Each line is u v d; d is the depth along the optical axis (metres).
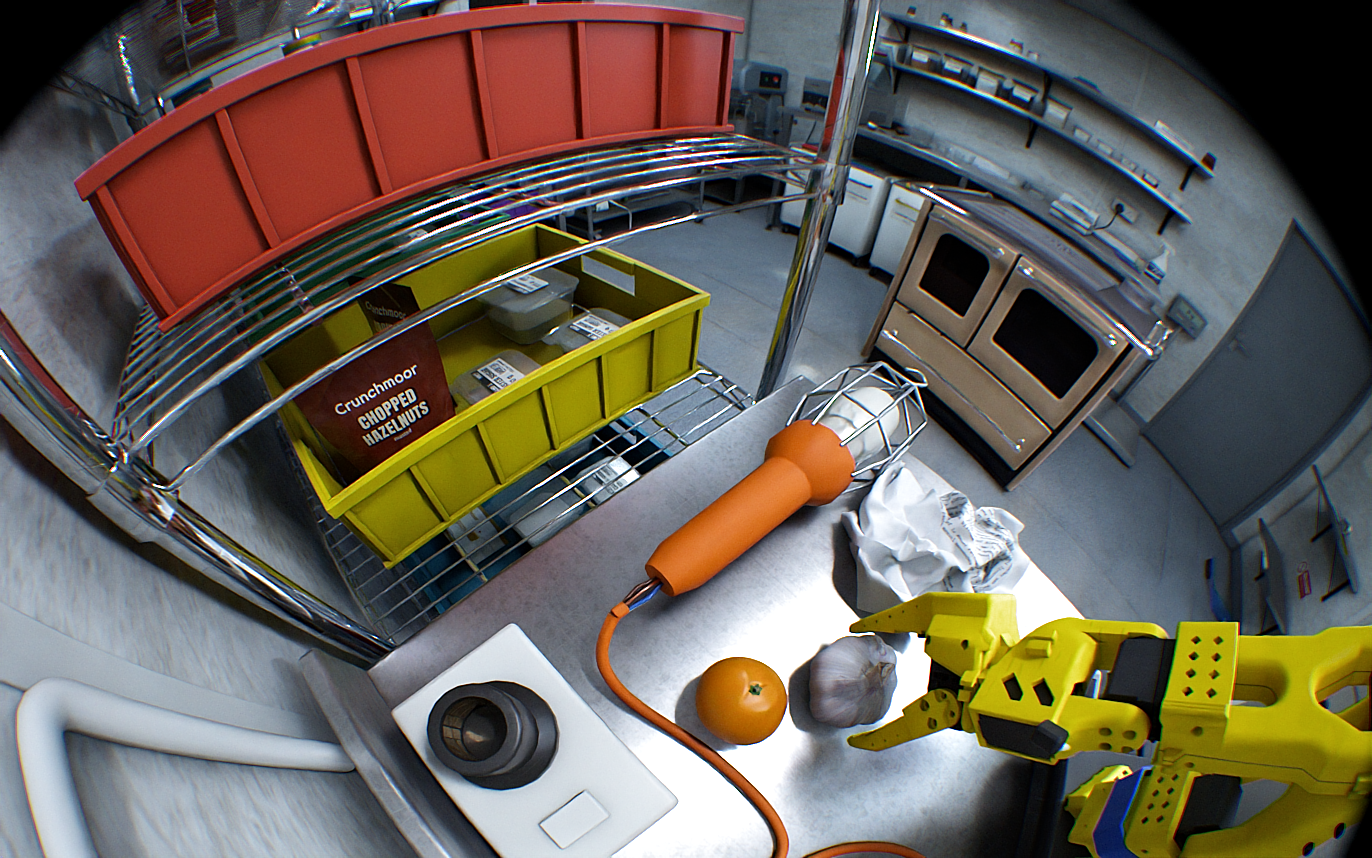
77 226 0.103
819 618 0.290
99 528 0.118
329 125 0.119
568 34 0.133
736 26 0.156
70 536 0.095
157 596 0.145
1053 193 1.228
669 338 0.449
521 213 1.824
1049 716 0.117
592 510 0.327
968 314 1.158
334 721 0.201
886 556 0.297
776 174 0.281
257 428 0.527
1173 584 1.244
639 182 2.313
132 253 0.094
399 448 0.389
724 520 0.258
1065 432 1.067
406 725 0.225
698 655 0.280
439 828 0.188
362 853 0.165
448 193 0.196
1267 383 0.688
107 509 0.107
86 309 0.132
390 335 0.171
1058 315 1.140
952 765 0.241
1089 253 1.315
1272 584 0.735
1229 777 0.068
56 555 0.084
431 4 0.696
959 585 0.279
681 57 0.176
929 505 0.297
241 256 0.145
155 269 0.112
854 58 0.146
